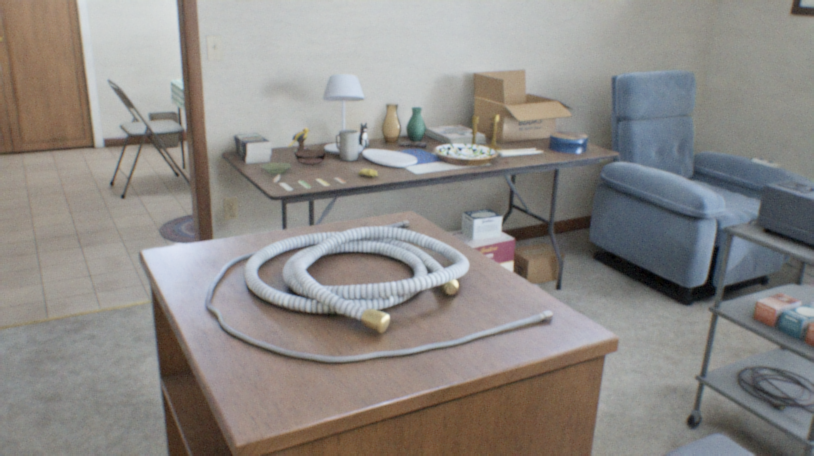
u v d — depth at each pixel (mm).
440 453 808
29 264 3927
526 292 992
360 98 3438
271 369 785
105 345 3130
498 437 846
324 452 727
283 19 3357
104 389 2814
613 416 2744
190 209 4875
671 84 3960
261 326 877
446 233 1204
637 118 3960
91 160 5975
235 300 942
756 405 2453
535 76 4166
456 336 868
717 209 3401
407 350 821
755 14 4473
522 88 4069
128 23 6181
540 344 855
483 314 925
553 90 4263
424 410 775
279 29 3363
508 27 3969
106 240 4294
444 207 4153
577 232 4677
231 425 688
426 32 3737
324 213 3325
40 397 2748
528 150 3589
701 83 4854
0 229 4414
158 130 5065
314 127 3606
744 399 2485
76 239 4295
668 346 3278
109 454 2448
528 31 4042
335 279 1014
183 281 993
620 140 4013
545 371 834
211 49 3239
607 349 875
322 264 1064
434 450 801
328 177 3051
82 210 4790
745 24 4543
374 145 3621
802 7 4170
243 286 983
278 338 850
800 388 2563
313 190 2869
